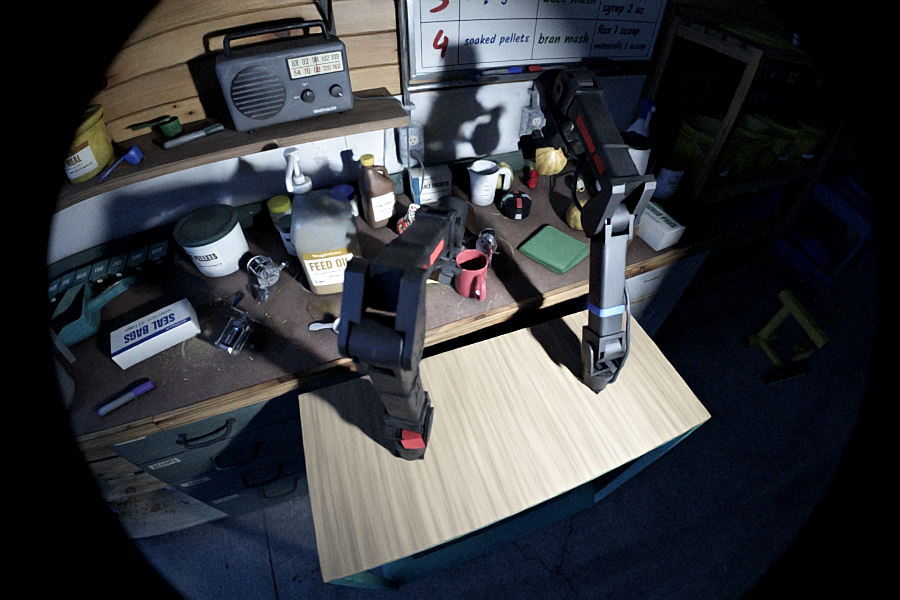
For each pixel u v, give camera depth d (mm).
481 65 1058
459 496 628
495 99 1164
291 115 798
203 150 739
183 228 898
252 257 1016
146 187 903
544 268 1020
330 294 930
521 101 1206
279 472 1037
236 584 1139
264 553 1227
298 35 829
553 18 1033
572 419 731
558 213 1203
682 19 1139
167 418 683
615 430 716
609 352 703
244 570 1178
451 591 1186
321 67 759
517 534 1199
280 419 888
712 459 1514
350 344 387
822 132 1504
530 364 817
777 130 1469
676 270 1227
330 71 773
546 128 763
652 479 1463
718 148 1185
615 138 592
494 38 1014
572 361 826
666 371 812
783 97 1117
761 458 1506
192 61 767
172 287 927
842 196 1931
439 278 770
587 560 1259
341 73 788
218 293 919
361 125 830
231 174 989
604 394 771
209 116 866
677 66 1349
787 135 1463
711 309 2128
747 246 2568
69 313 820
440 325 873
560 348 849
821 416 1632
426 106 1092
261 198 1077
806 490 1379
